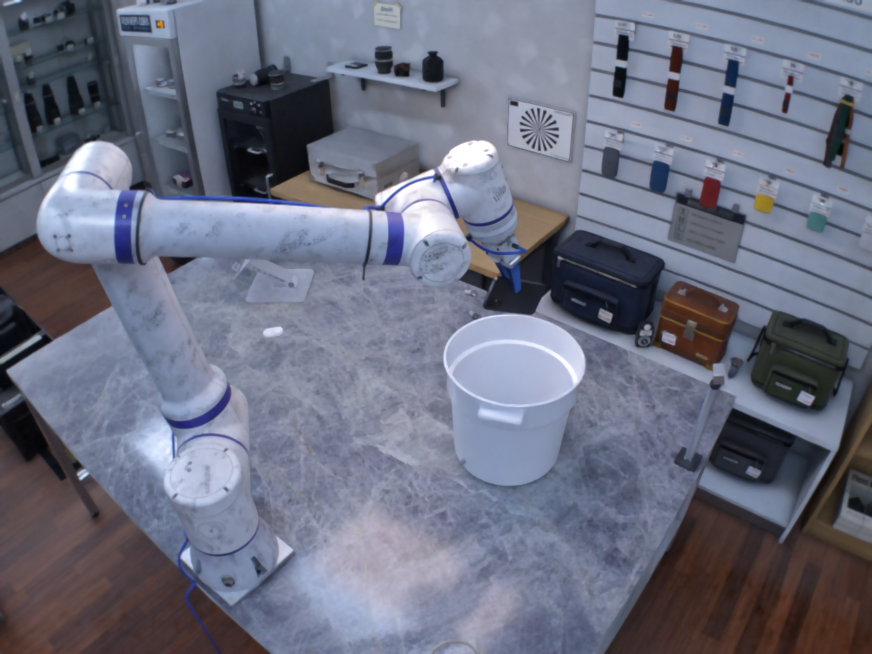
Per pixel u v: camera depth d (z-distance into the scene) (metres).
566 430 1.655
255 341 1.966
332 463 1.575
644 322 2.202
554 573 1.315
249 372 1.850
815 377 1.891
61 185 0.862
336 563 1.343
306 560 1.348
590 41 2.120
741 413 2.226
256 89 2.843
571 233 2.601
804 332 1.937
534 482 1.520
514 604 1.258
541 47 2.251
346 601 1.267
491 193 1.114
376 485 1.519
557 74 2.271
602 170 2.256
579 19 2.100
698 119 2.000
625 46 1.955
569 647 1.172
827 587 1.988
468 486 1.515
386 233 0.984
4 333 2.737
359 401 1.752
